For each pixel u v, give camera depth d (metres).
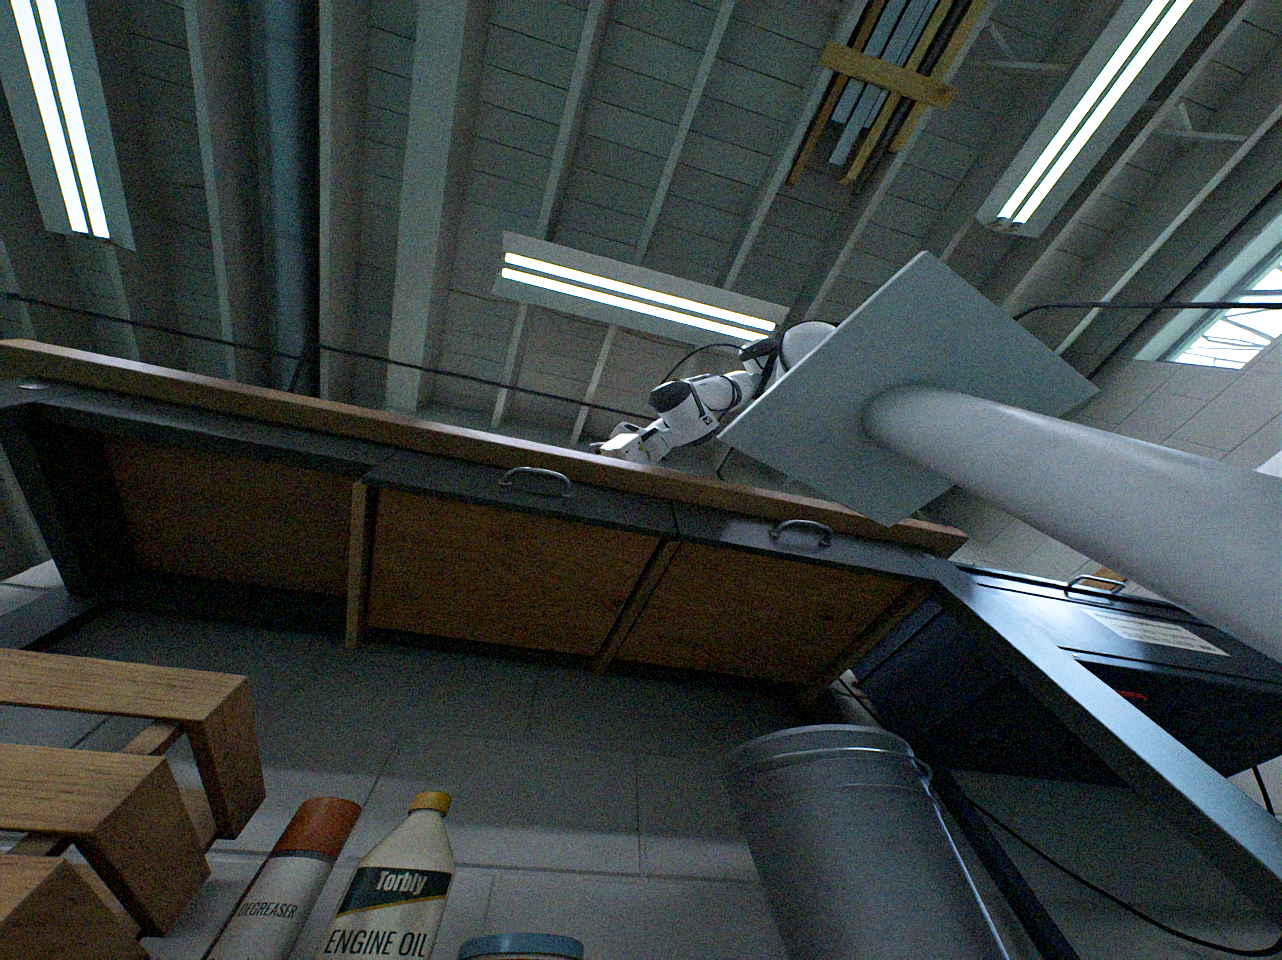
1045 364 0.536
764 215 1.763
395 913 0.413
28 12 1.367
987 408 0.422
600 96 1.721
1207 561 0.235
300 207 1.768
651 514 0.698
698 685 0.987
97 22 1.507
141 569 0.847
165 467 0.727
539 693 0.872
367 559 0.701
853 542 0.791
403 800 0.647
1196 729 0.827
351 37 1.538
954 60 1.519
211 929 0.489
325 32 1.451
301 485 0.751
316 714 0.732
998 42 1.526
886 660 1.016
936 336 0.514
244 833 0.570
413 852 0.459
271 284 2.070
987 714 0.783
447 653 0.905
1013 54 1.580
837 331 0.510
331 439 0.674
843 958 0.390
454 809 0.651
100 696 0.352
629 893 0.608
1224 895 0.818
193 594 0.823
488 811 0.660
